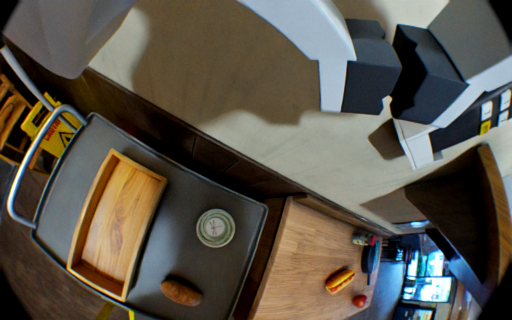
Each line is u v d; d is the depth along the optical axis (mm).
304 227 377
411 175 160
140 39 116
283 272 303
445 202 103
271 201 489
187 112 224
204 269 281
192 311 220
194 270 270
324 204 359
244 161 298
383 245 1922
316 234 388
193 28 101
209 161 392
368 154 167
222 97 173
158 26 101
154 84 184
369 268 417
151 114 268
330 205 369
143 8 82
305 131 177
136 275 202
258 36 98
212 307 245
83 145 227
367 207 331
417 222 316
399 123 98
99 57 148
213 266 293
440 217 102
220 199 364
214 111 201
